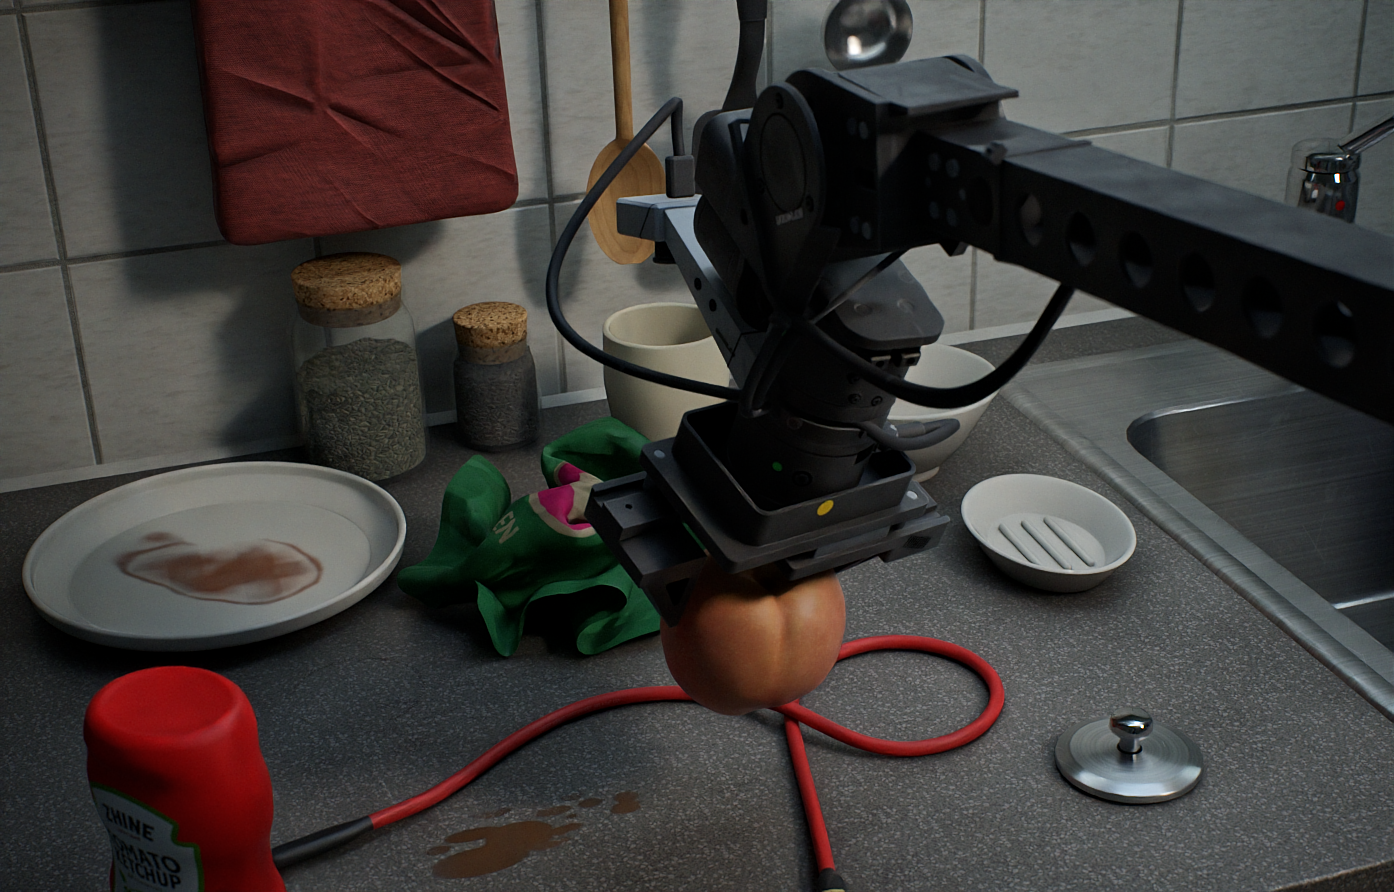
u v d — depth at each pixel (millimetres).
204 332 1214
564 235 828
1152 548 1105
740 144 707
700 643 818
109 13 1121
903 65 675
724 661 815
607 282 1288
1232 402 1285
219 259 1199
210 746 679
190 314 1207
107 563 1108
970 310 1386
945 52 1299
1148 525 1130
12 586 1099
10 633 1051
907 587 1072
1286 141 1414
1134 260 598
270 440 1256
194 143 1166
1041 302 1402
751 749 934
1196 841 860
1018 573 1061
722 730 949
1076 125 1353
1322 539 1348
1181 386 1303
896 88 651
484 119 1142
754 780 911
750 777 913
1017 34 1310
